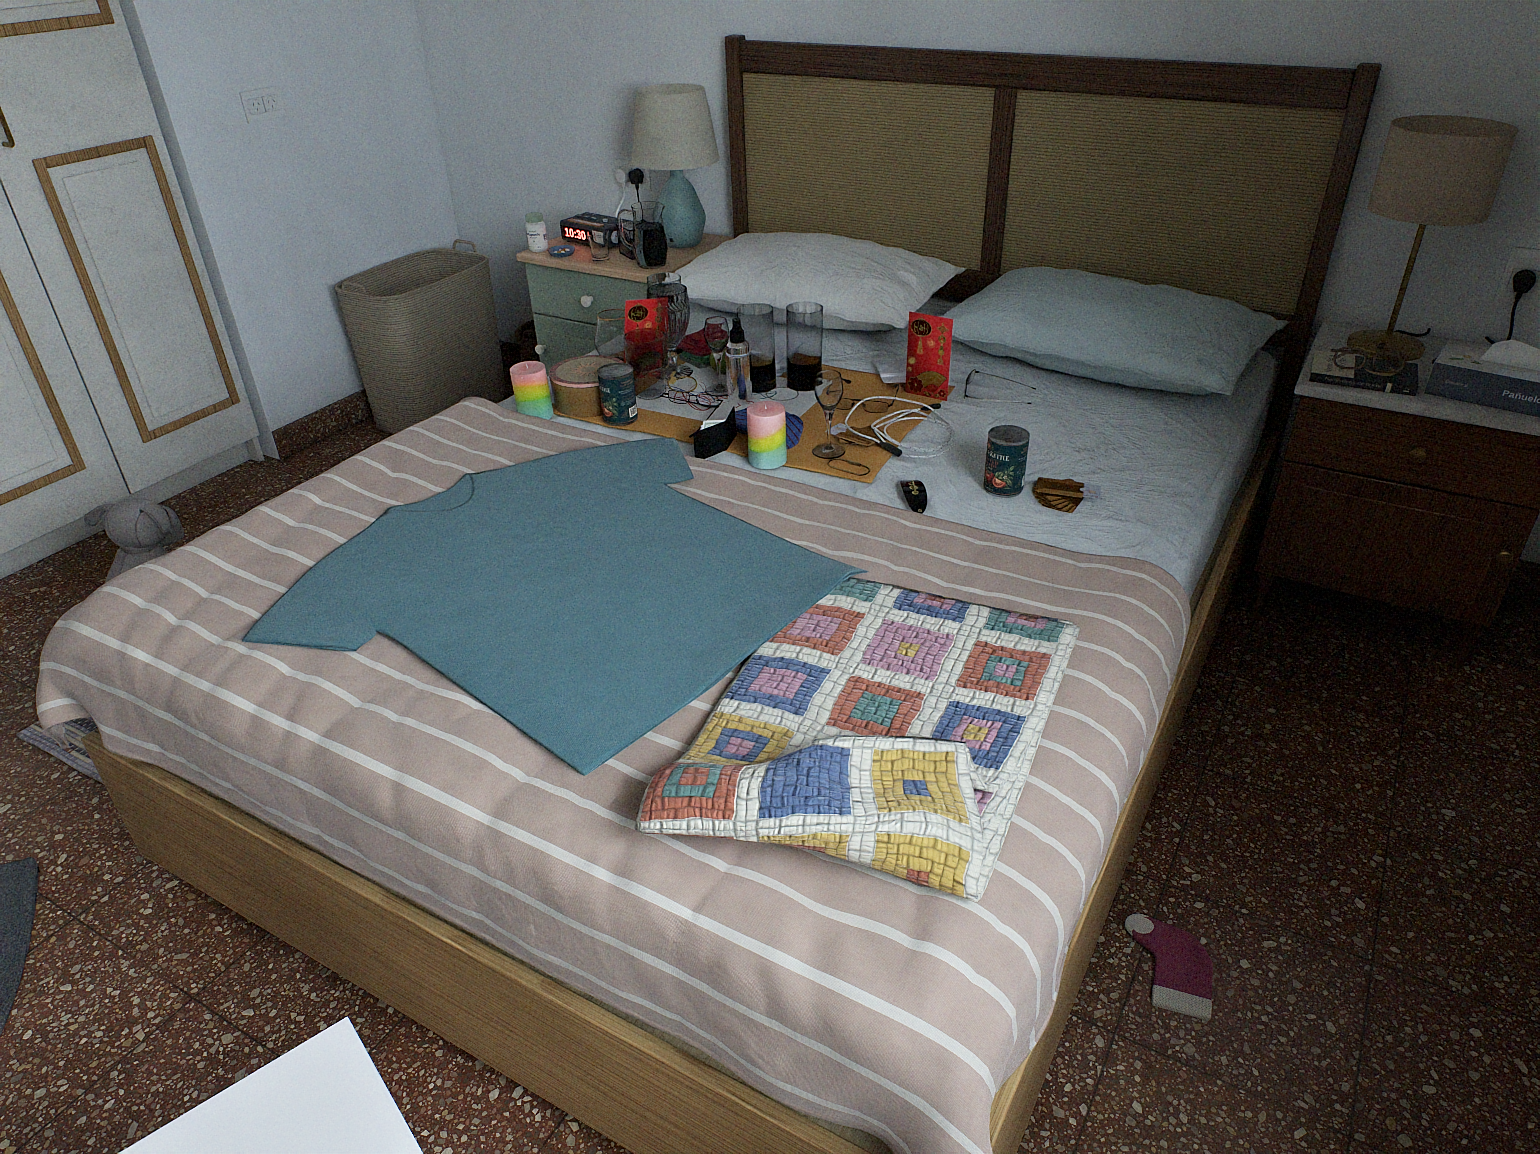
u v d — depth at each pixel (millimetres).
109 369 2623
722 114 2768
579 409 2036
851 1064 964
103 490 2688
